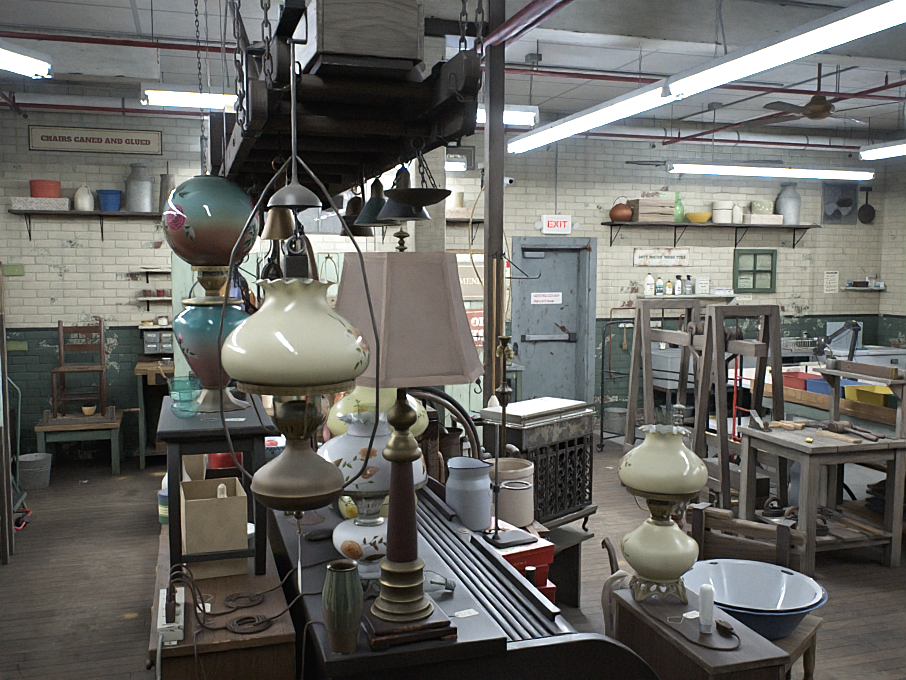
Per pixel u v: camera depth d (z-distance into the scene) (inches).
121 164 308.58
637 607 85.79
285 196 50.61
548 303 369.68
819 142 380.33
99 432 288.54
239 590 80.59
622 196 358.27
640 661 71.43
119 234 310.42
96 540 221.41
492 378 188.75
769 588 110.34
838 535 199.64
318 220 334.40
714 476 241.27
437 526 100.94
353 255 63.97
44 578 194.54
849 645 161.38
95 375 312.09
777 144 349.57
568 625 72.60
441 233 186.60
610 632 119.23
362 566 73.55
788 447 200.66
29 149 299.14
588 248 364.23
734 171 336.27
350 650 64.06
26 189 300.39
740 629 80.66
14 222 300.30
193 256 86.78
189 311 88.02
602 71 276.08
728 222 371.37
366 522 73.84
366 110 75.51
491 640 66.65
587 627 169.06
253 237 89.01
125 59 237.71
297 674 86.00
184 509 82.61
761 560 114.50
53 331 306.87
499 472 134.32
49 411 283.23
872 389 230.53
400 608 66.68
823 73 280.25
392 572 66.69
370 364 61.31
